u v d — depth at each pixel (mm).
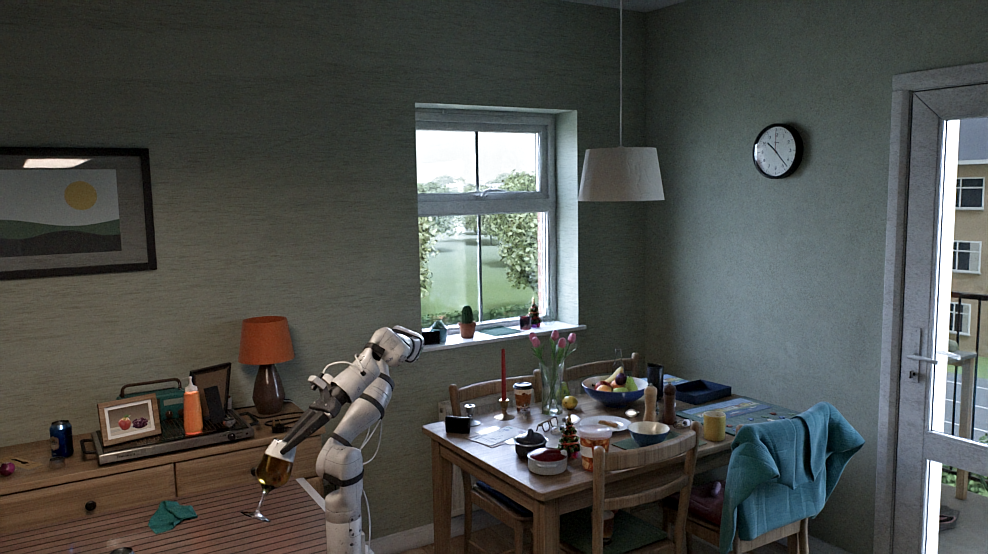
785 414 3138
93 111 2783
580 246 4034
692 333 4024
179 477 2625
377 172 3390
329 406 1793
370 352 1900
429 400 3633
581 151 3982
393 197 3441
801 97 3363
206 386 2790
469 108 3754
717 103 3765
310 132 3214
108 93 2804
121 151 2821
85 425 2860
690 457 2666
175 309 2993
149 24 2855
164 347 2984
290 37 3135
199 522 2336
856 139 3159
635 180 2849
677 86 3981
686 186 3981
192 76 2950
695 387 3587
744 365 3747
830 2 3211
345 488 1944
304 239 3241
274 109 3127
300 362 3280
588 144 4002
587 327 4108
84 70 2757
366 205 3376
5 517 2358
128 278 2894
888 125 3039
